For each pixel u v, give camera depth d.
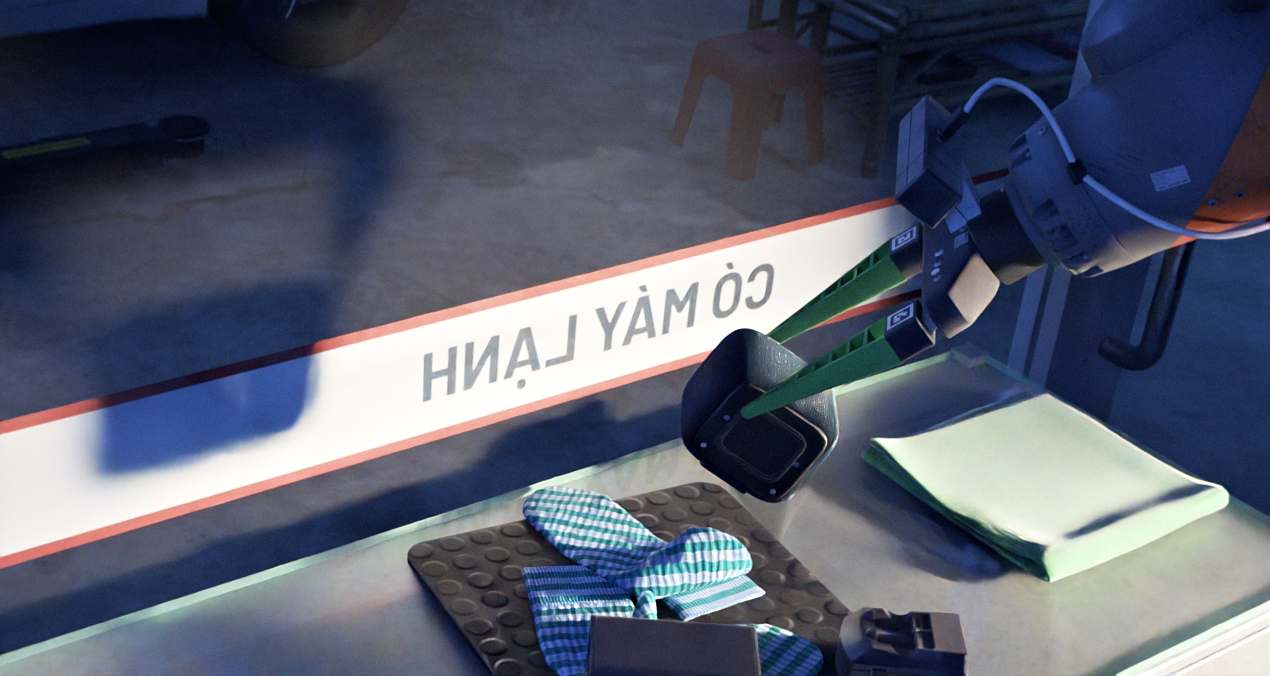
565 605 1.260
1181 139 1.031
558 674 1.202
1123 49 1.034
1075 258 1.100
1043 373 1.821
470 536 1.330
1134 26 1.024
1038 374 1.826
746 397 1.183
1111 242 1.081
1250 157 1.026
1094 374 1.879
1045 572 1.335
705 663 1.096
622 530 1.341
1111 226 1.073
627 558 1.308
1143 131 1.042
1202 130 1.023
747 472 1.208
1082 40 1.074
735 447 1.200
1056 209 1.080
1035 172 1.084
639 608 1.205
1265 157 1.025
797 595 1.298
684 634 1.117
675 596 1.278
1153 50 1.025
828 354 1.153
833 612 1.284
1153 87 1.032
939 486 1.420
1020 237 1.112
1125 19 1.030
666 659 1.096
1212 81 1.014
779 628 1.256
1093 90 1.074
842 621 1.276
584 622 1.245
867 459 1.459
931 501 1.415
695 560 1.274
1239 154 1.025
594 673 1.084
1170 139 1.034
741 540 1.351
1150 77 1.031
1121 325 1.864
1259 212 1.058
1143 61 1.031
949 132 1.125
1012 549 1.357
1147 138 1.041
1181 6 1.012
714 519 1.372
